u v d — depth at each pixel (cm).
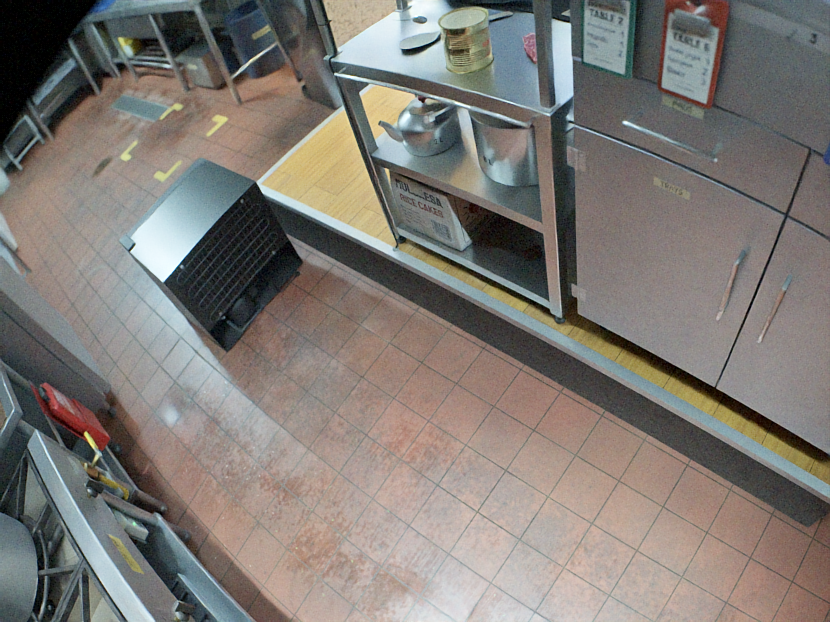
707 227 97.6
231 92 249.0
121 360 192.2
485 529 166.4
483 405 181.2
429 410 180.8
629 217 107.3
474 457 174.7
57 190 253.3
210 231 153.3
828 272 88.8
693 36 63.2
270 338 192.8
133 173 244.7
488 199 128.1
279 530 165.7
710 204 92.4
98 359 193.1
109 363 192.0
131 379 188.3
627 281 125.9
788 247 89.9
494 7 111.6
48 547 88.3
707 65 66.3
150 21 222.0
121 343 195.6
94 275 213.7
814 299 96.3
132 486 147.8
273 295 198.0
